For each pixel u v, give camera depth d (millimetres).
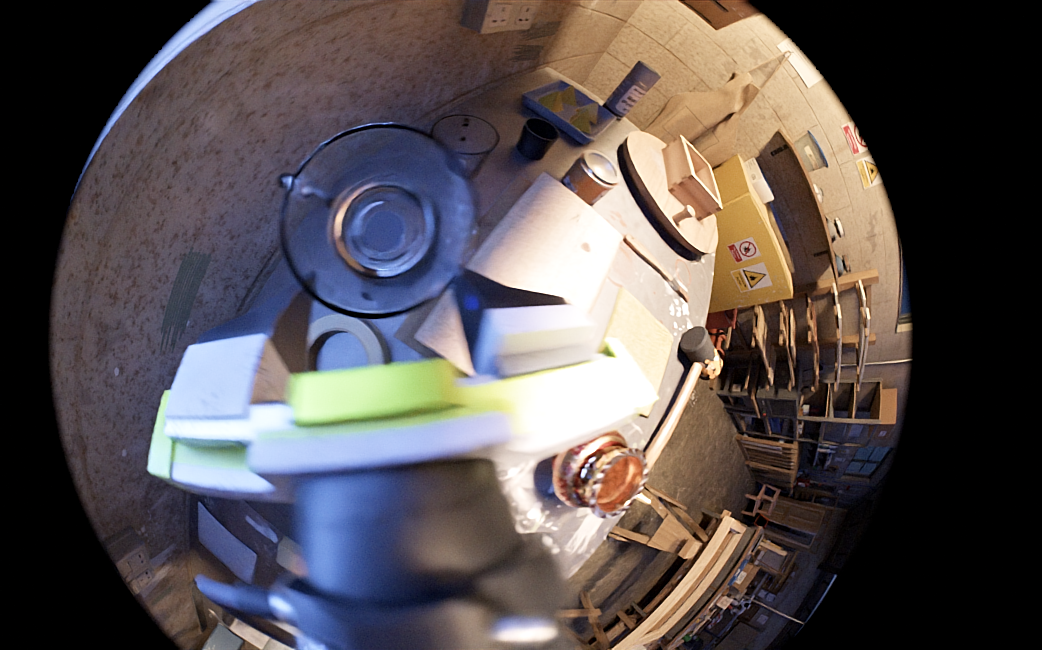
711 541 537
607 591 1281
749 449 1644
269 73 62
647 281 372
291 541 220
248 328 59
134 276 52
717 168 647
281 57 57
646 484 1096
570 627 1186
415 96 236
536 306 90
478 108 334
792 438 961
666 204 352
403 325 275
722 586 659
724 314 1053
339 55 98
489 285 100
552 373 80
